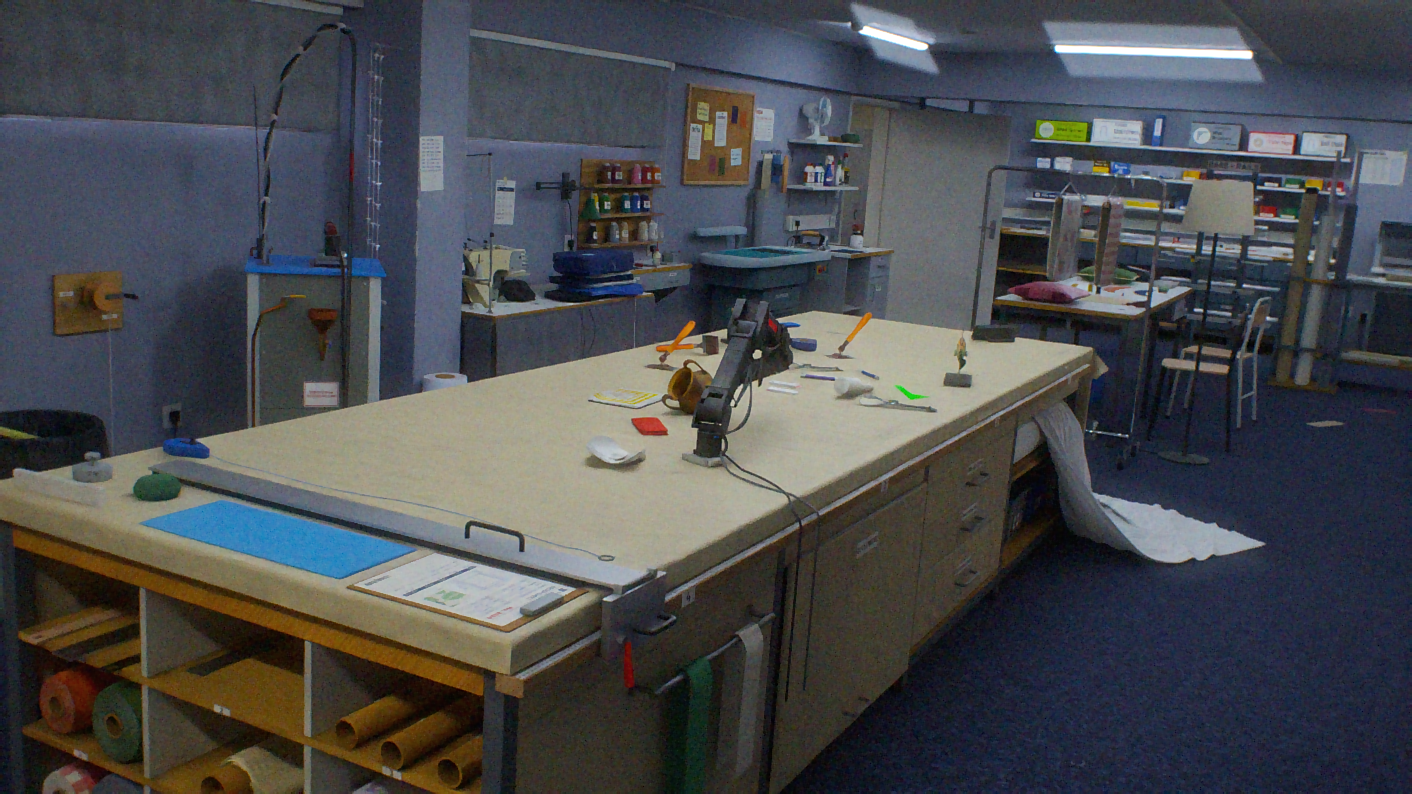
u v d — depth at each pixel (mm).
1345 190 11954
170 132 4608
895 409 3877
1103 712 3844
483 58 5981
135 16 4343
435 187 5273
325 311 4542
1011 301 7594
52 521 2418
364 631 2116
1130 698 3958
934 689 3929
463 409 3479
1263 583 5167
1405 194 11728
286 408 4608
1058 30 7479
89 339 4447
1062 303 7604
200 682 2401
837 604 3205
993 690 3951
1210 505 6330
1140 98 8974
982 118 10654
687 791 2463
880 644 3558
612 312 6304
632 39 7027
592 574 2186
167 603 2418
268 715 2289
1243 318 7467
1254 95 8630
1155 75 8906
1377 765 3608
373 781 2284
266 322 4528
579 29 6579
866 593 3389
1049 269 7028
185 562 2256
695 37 7622
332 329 4597
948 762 3461
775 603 2898
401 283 5297
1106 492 6446
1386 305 11931
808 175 9185
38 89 4081
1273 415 8851
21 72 4027
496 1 5966
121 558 2384
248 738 2632
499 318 5525
